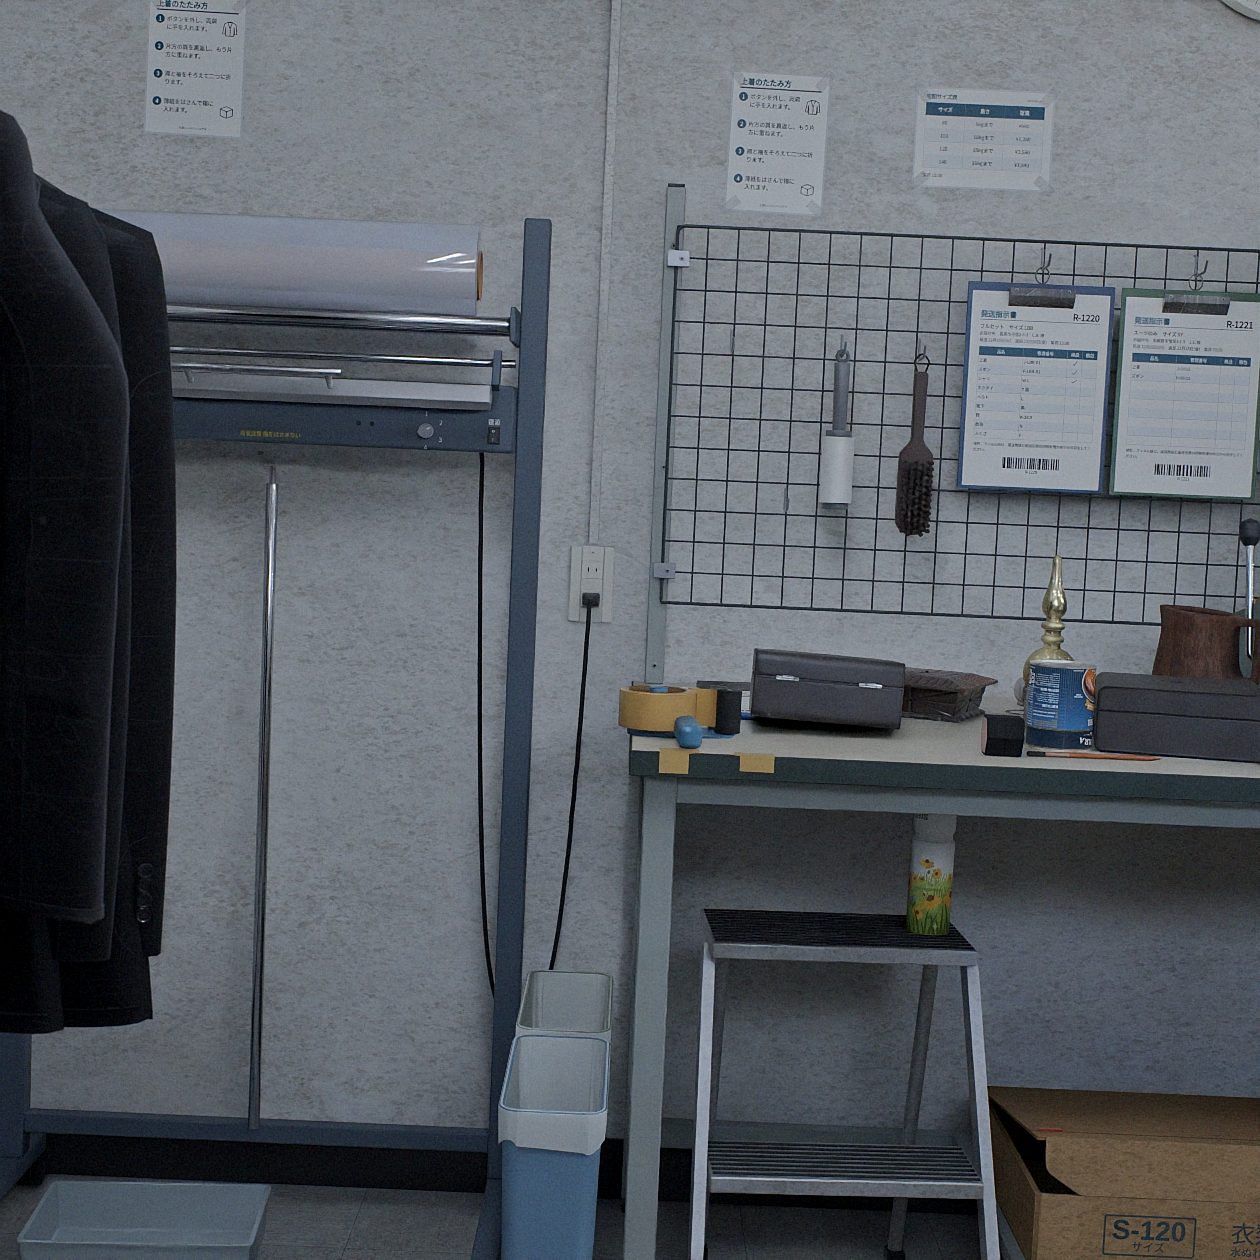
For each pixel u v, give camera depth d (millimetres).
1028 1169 2974
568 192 3097
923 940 2715
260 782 2993
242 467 3136
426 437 2917
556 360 3119
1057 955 3196
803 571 3146
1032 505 3135
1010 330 3035
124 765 1609
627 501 3138
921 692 2805
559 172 3095
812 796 2430
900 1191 2579
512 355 3119
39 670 1412
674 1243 3053
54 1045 3217
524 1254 2444
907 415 3124
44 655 1411
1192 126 3084
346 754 3174
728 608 3151
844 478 3017
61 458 1398
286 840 3186
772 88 3081
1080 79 3079
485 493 3138
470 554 3146
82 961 1607
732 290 3109
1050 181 3092
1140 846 3180
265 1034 3213
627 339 3116
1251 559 2906
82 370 1393
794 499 3136
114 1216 3000
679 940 3197
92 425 1396
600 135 3090
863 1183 2576
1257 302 3031
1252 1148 2599
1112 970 3197
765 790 2430
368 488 3138
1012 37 3074
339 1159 3222
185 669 3164
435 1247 2997
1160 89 3079
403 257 2838
